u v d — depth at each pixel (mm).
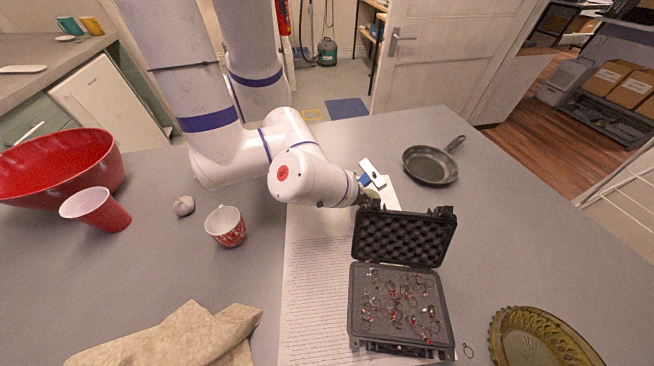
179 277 517
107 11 1459
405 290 447
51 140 652
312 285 513
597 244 608
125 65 1616
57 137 657
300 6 2791
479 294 510
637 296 519
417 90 1621
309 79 3129
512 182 764
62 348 424
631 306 503
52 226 600
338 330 454
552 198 718
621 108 2150
